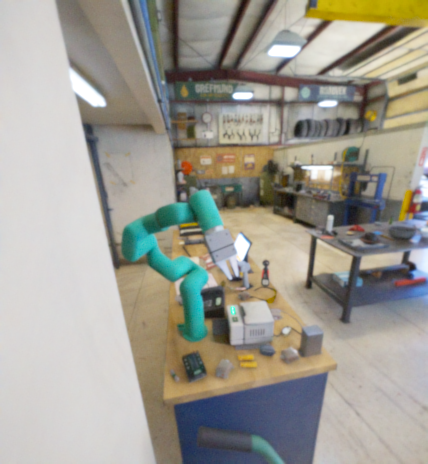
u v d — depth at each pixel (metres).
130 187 3.633
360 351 2.030
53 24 0.249
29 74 0.198
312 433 1.034
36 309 0.179
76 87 1.613
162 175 3.666
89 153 3.370
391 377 1.777
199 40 5.833
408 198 3.813
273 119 8.569
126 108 2.444
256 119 8.320
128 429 0.375
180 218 0.688
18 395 0.153
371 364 1.897
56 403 0.192
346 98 8.713
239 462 1.000
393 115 7.692
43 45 0.225
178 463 1.312
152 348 2.155
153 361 2.010
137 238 0.836
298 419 0.978
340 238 2.439
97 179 3.380
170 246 4.088
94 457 0.250
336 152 5.374
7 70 0.171
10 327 0.151
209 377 0.834
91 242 0.296
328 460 1.299
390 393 1.657
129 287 3.279
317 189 6.135
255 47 6.467
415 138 3.599
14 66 0.180
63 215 0.233
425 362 1.896
